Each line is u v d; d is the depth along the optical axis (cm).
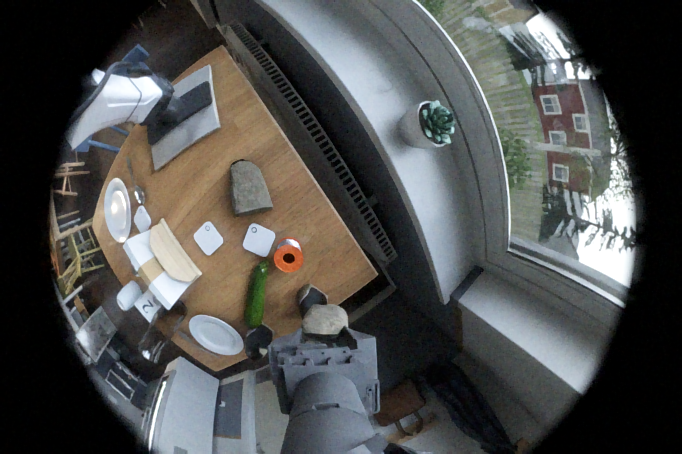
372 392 11.8
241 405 84.1
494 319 28.6
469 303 38.0
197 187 26.9
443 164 31.5
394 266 92.7
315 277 40.2
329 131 48.7
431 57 17.8
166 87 9.9
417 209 31.9
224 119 25.1
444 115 18.1
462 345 57.6
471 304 37.3
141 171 19.5
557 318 12.4
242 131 27.3
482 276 41.3
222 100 23.5
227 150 27.4
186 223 27.7
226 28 20.5
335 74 21.1
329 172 48.8
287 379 10.4
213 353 36.6
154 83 6.9
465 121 23.2
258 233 32.8
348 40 19.0
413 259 57.7
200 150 25.1
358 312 137.9
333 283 42.0
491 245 35.5
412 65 22.4
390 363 84.5
